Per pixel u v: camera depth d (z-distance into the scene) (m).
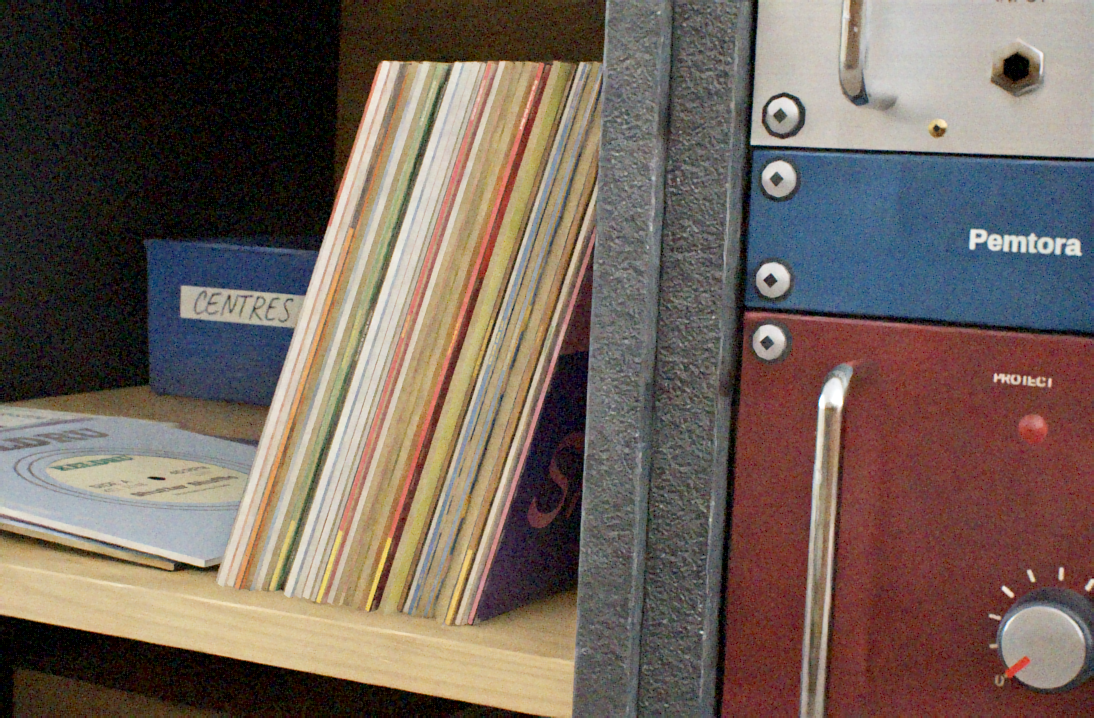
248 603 0.636
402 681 0.607
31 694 1.084
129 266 1.175
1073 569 0.510
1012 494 0.516
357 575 0.635
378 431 0.625
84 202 1.134
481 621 0.623
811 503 0.511
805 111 0.534
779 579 0.547
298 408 0.638
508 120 0.596
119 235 1.164
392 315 0.623
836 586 0.540
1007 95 0.509
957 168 0.517
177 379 1.146
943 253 0.520
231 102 1.250
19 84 1.079
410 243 0.618
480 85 0.598
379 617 0.625
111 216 1.156
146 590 0.651
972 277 0.517
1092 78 0.499
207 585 0.659
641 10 0.539
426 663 0.603
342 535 0.632
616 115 0.545
